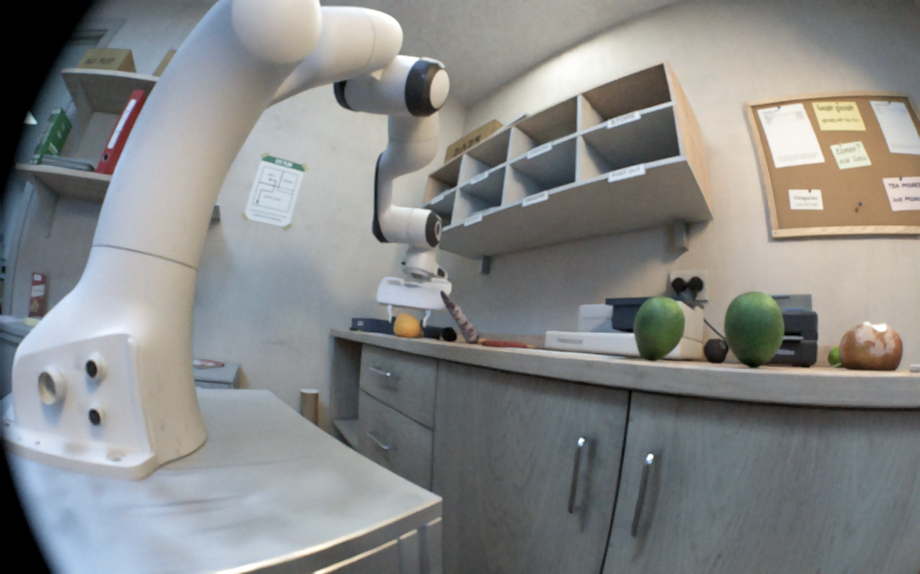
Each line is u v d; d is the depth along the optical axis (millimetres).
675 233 766
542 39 1159
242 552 77
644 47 901
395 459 698
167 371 122
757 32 587
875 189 408
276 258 1012
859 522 140
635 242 892
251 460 163
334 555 111
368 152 1283
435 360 610
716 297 716
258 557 80
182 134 105
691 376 274
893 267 390
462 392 539
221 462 141
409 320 779
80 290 57
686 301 526
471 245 1188
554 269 1092
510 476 440
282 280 1037
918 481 103
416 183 1500
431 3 923
